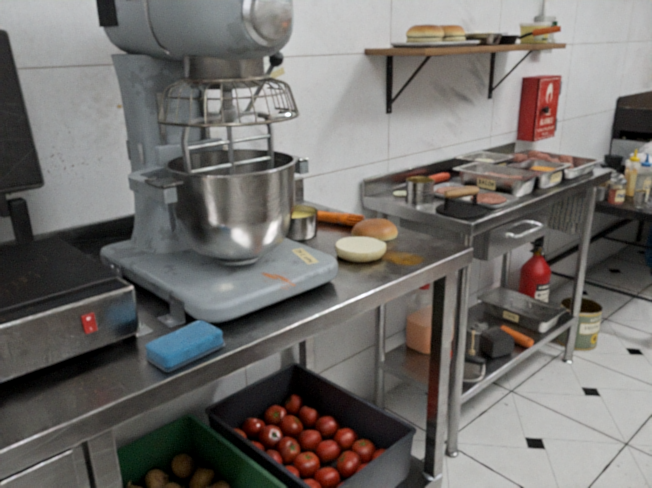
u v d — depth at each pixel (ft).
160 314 3.402
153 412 5.209
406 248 4.392
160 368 2.828
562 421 7.055
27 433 2.388
